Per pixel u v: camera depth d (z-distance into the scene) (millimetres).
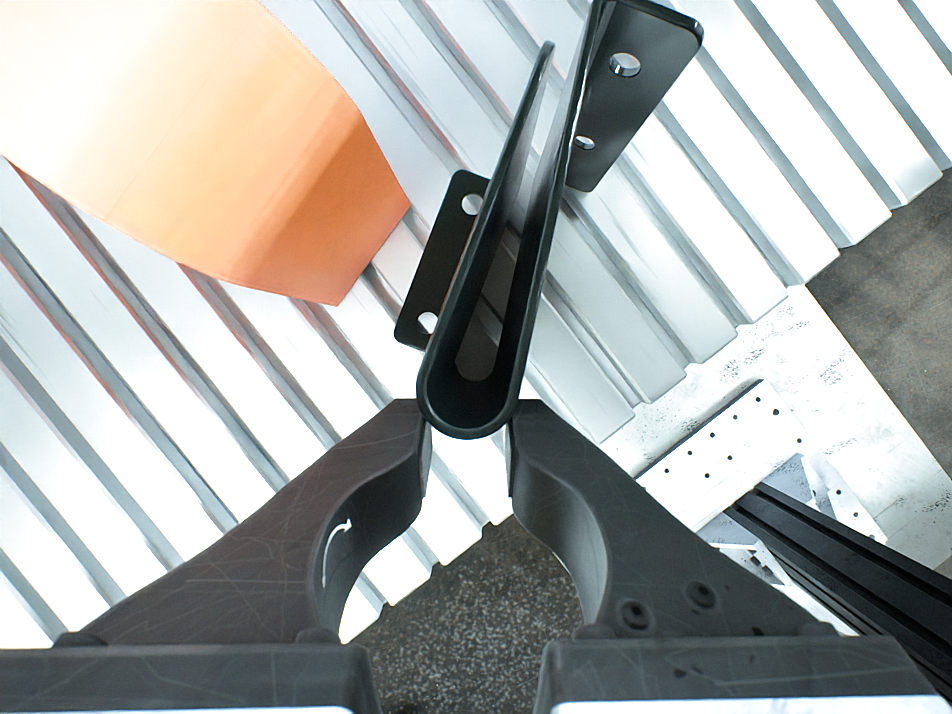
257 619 59
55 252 213
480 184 213
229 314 223
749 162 219
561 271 218
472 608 991
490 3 227
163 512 216
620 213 218
